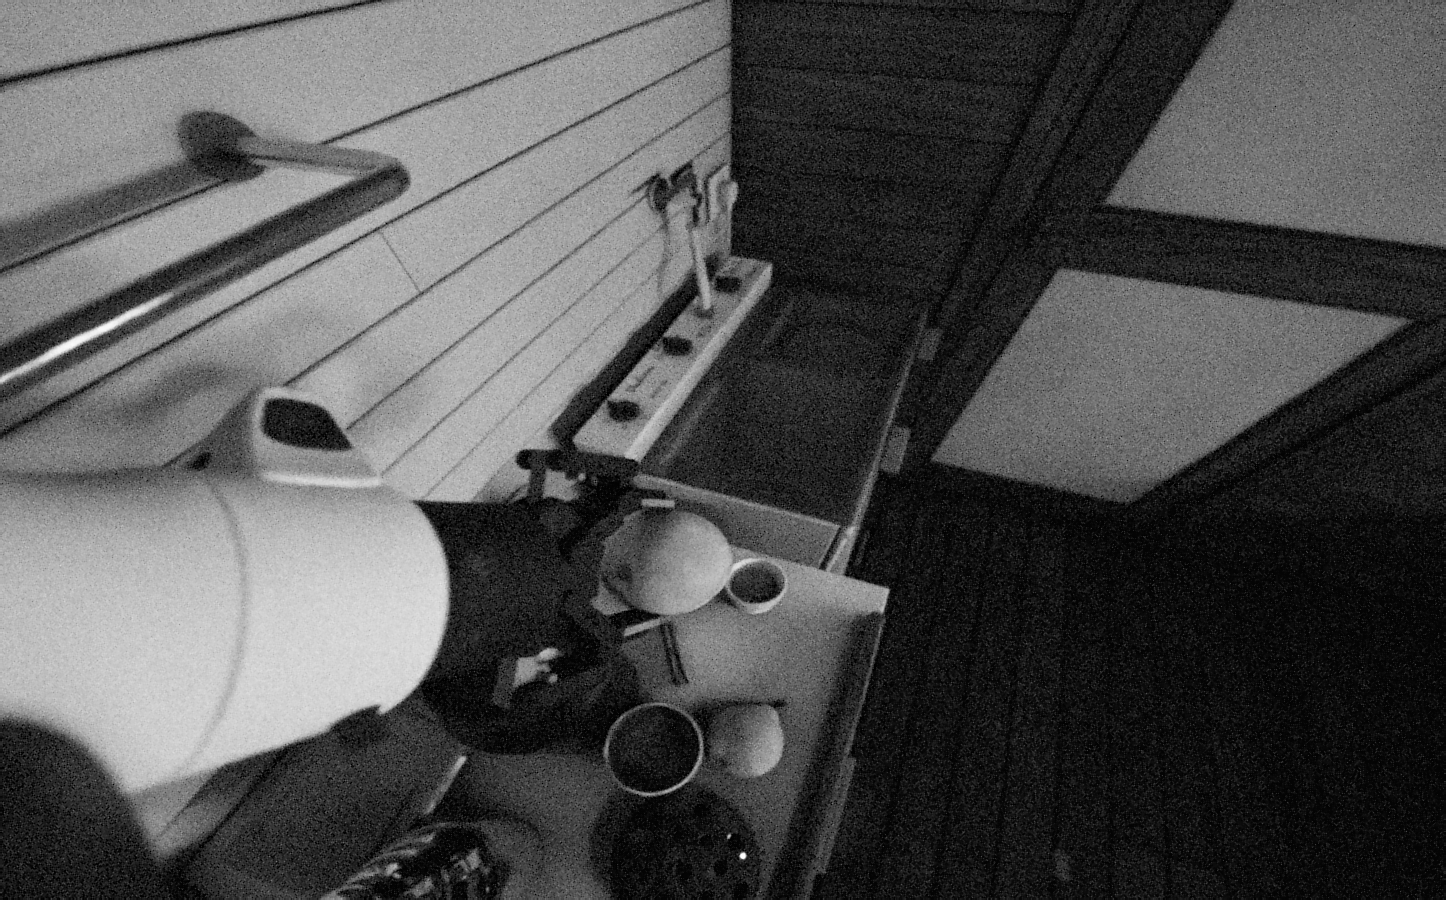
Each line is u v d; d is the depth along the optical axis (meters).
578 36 0.511
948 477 1.599
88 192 0.254
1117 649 1.341
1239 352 0.972
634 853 0.390
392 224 0.409
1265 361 0.971
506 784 0.475
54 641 0.082
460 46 0.404
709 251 1.027
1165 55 0.657
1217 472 1.233
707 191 0.906
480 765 0.485
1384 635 1.347
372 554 0.129
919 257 1.007
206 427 0.340
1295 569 1.443
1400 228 0.734
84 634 0.086
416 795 0.413
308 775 0.421
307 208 0.222
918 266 1.024
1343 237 0.762
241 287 0.330
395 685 0.134
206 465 0.153
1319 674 1.286
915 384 1.289
